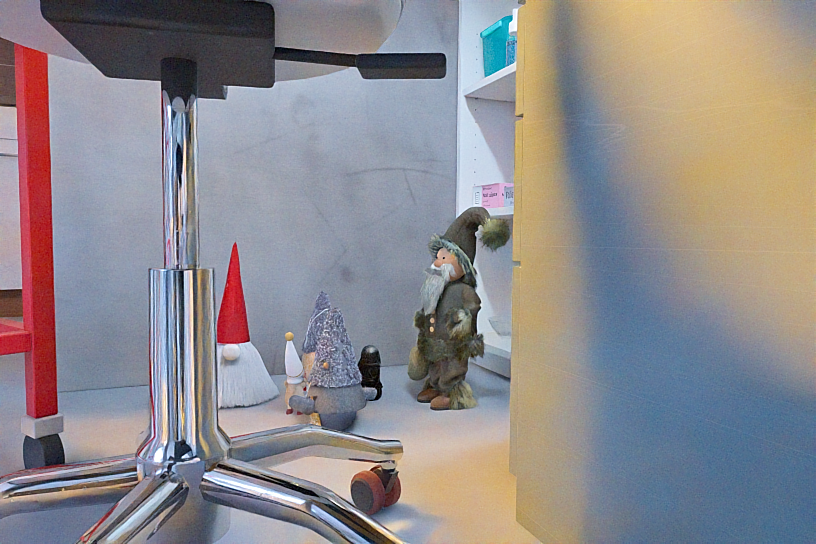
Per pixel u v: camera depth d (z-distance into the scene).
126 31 0.400
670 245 0.454
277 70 0.579
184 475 0.451
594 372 0.538
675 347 0.450
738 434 0.401
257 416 1.054
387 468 0.669
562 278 0.581
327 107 1.380
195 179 0.468
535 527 0.631
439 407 1.099
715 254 0.416
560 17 0.577
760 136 0.383
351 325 1.434
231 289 1.145
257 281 1.342
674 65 0.447
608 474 0.523
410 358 1.206
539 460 0.622
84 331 1.214
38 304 0.739
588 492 0.549
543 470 0.616
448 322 1.053
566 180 0.572
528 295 0.637
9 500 0.442
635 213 0.487
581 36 0.548
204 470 0.458
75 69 1.180
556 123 0.586
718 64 0.411
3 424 0.997
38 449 0.743
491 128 1.521
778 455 0.375
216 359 0.484
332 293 1.411
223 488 0.449
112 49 0.438
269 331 1.359
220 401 1.092
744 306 0.395
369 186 1.431
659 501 0.468
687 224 0.438
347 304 1.427
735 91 0.399
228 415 1.059
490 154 1.524
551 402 0.601
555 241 0.590
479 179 1.516
